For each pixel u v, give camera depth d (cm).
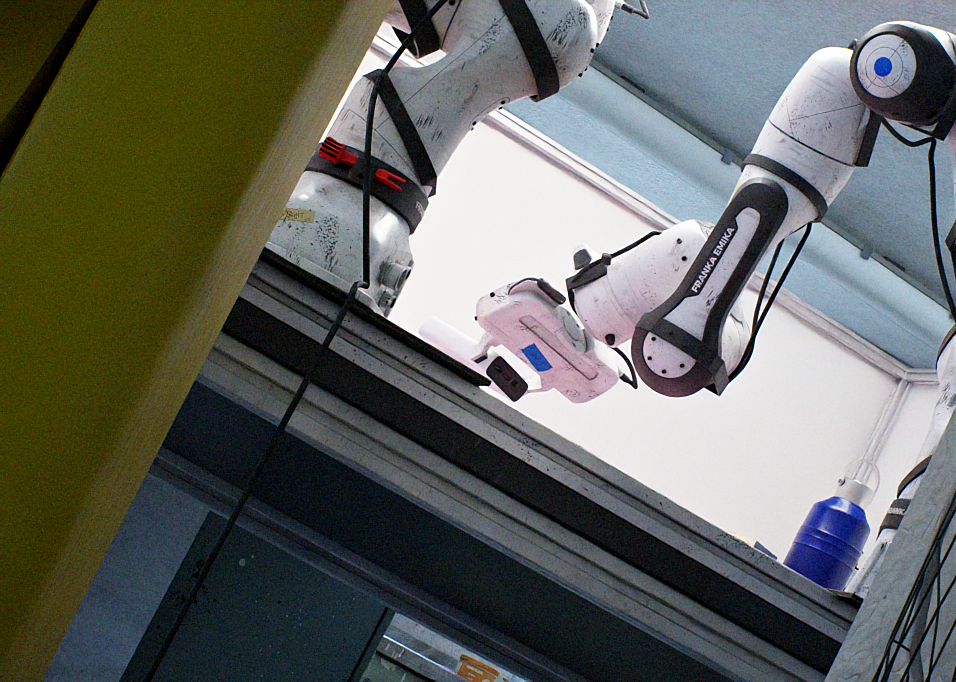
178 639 345.4
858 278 511.0
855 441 372.0
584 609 266.7
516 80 219.3
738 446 364.2
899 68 242.8
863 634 165.3
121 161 55.2
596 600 215.0
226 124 56.1
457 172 347.8
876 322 573.0
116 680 334.8
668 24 448.6
